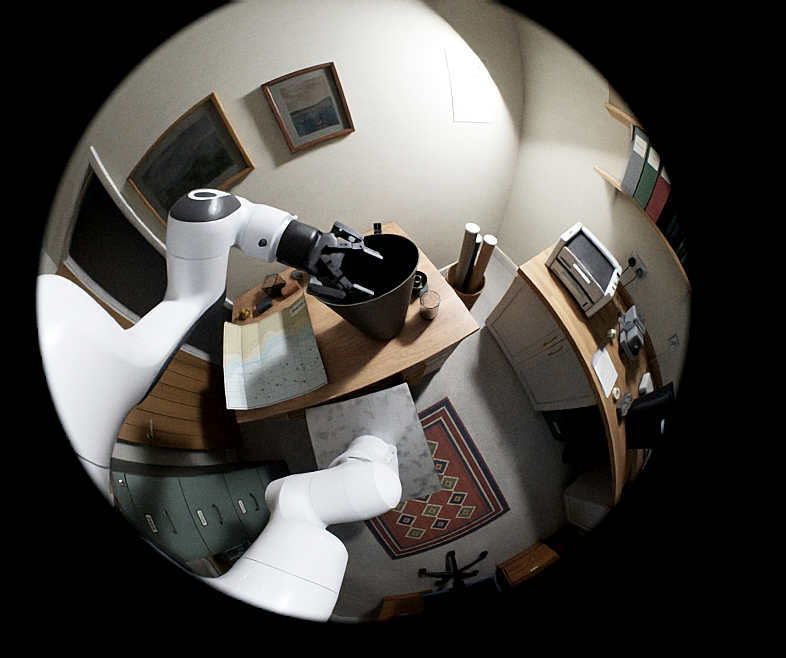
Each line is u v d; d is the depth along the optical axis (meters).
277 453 1.093
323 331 0.699
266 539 0.058
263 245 0.230
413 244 0.427
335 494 0.165
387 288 0.609
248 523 0.356
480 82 0.356
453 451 0.888
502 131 0.609
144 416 0.438
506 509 0.453
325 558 0.052
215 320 1.818
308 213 0.775
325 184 0.695
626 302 0.321
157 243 0.480
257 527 0.370
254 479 0.673
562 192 0.594
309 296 0.806
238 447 1.073
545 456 0.587
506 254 1.431
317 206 0.764
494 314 1.063
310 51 0.212
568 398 0.485
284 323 0.760
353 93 0.406
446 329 0.593
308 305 0.782
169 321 0.131
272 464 0.904
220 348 1.705
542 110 0.335
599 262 0.384
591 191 0.378
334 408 0.579
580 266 0.425
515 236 1.222
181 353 1.050
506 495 0.539
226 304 0.949
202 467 0.608
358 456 0.328
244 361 0.673
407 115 0.523
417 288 0.644
